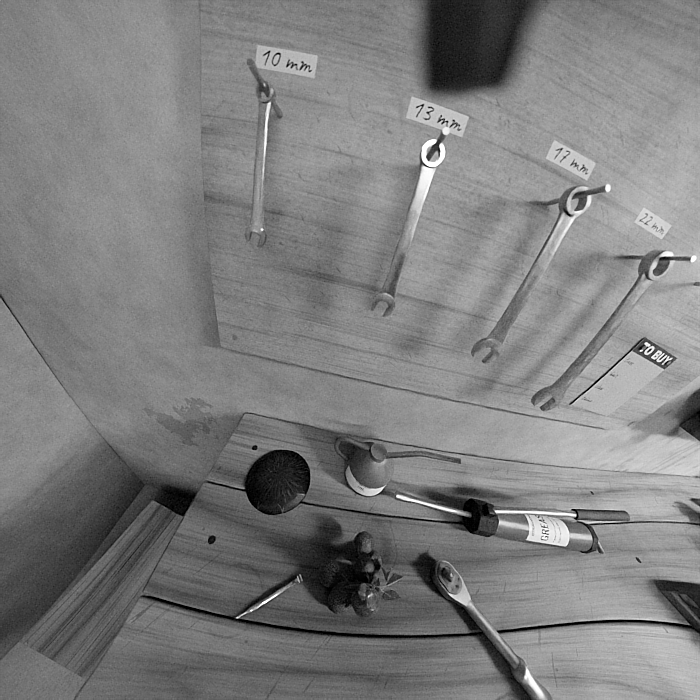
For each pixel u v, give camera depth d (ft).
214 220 0.776
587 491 1.558
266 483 1.121
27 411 1.367
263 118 0.513
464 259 0.802
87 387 1.596
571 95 0.494
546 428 1.473
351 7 0.439
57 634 1.283
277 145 0.638
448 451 1.694
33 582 1.504
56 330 1.254
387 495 1.274
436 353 1.057
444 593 0.872
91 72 0.557
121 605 1.478
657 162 0.545
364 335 1.026
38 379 1.424
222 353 1.248
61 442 1.660
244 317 1.013
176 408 1.611
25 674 1.421
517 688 0.633
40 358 1.420
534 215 0.694
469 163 0.632
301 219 0.763
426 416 1.453
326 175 0.681
